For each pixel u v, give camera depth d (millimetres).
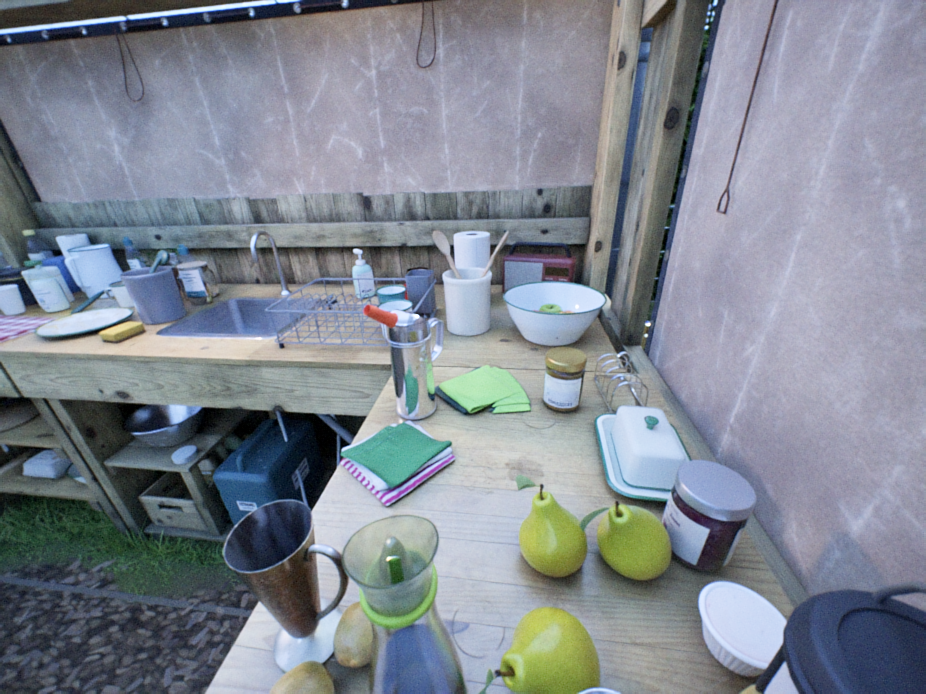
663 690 332
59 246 1608
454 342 999
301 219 1452
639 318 982
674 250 840
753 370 554
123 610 1278
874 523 366
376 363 908
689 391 752
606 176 1113
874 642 204
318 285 1541
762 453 530
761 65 556
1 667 1141
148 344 1063
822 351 432
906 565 336
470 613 395
